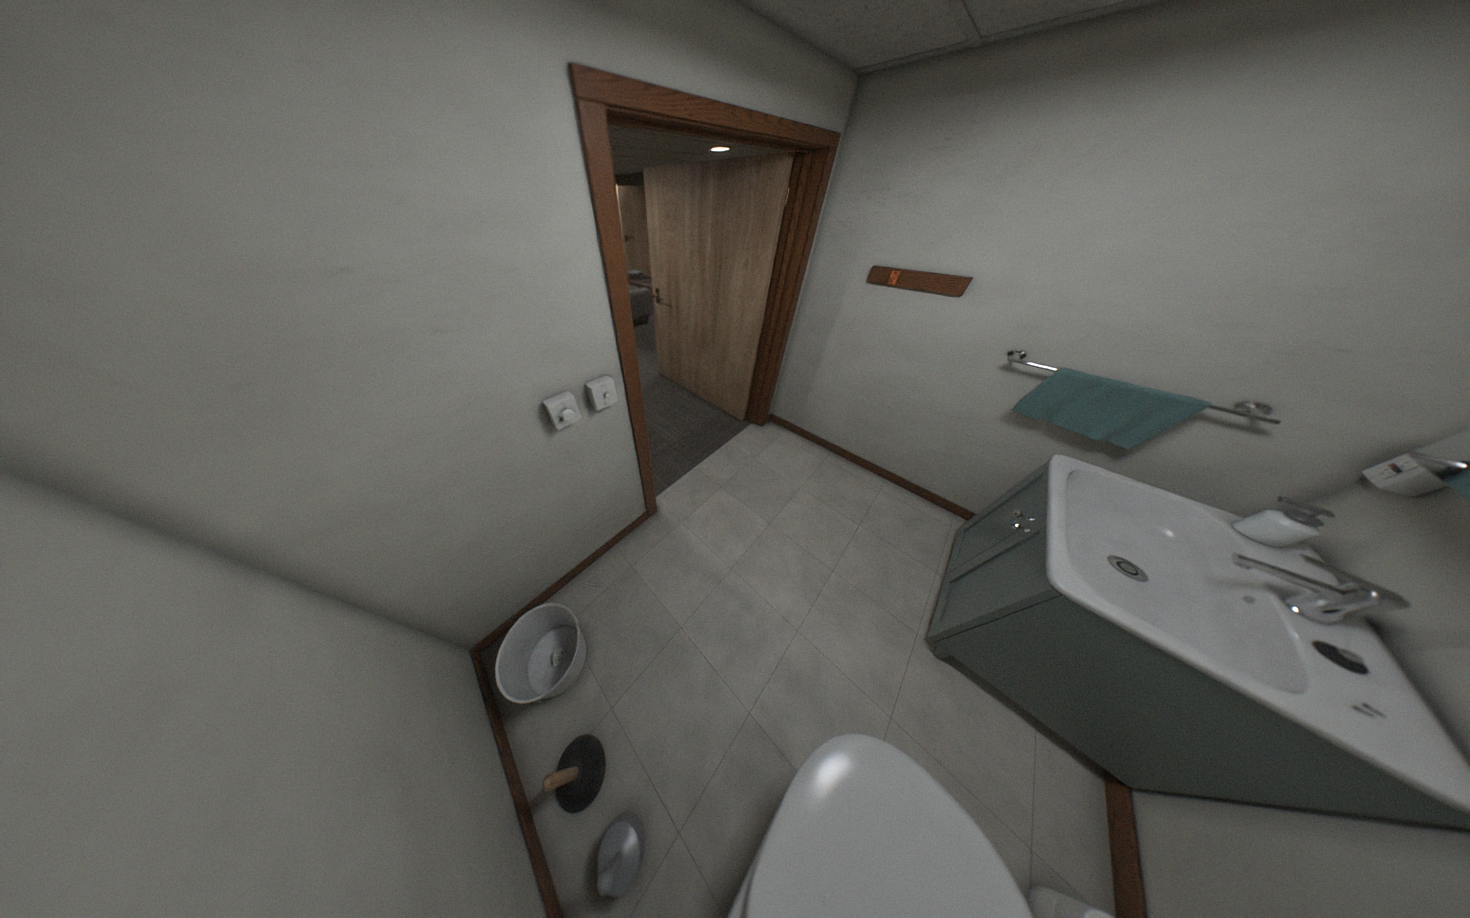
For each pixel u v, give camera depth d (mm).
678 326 2245
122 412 370
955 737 915
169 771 317
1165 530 888
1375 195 616
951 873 550
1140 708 685
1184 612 728
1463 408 647
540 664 1068
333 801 433
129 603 364
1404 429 699
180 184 329
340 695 536
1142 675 652
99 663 318
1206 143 707
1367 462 746
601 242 681
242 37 316
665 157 3302
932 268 1165
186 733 344
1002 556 971
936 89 955
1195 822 675
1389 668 563
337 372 487
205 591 443
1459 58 528
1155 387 921
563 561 1208
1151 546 863
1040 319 1025
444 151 454
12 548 311
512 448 788
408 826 508
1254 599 683
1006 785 840
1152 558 836
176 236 342
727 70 707
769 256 1444
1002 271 1037
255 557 526
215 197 347
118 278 330
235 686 409
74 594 330
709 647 1105
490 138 482
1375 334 674
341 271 440
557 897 712
